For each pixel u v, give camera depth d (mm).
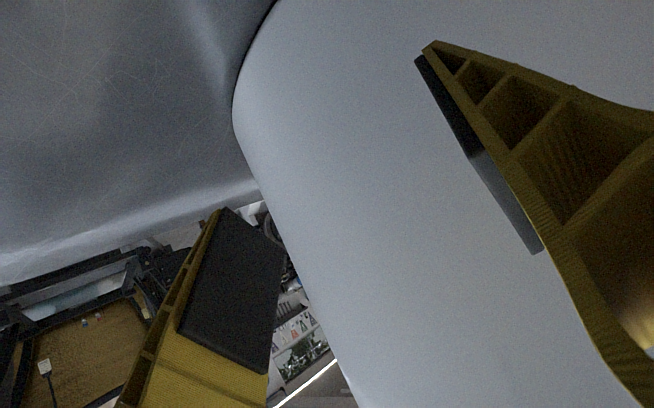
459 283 84
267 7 110
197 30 104
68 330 2130
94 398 2008
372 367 115
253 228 85
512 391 79
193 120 151
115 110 116
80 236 196
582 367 70
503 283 78
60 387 1976
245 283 73
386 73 87
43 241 172
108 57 92
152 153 158
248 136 143
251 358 65
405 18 83
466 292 83
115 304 2403
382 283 100
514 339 78
